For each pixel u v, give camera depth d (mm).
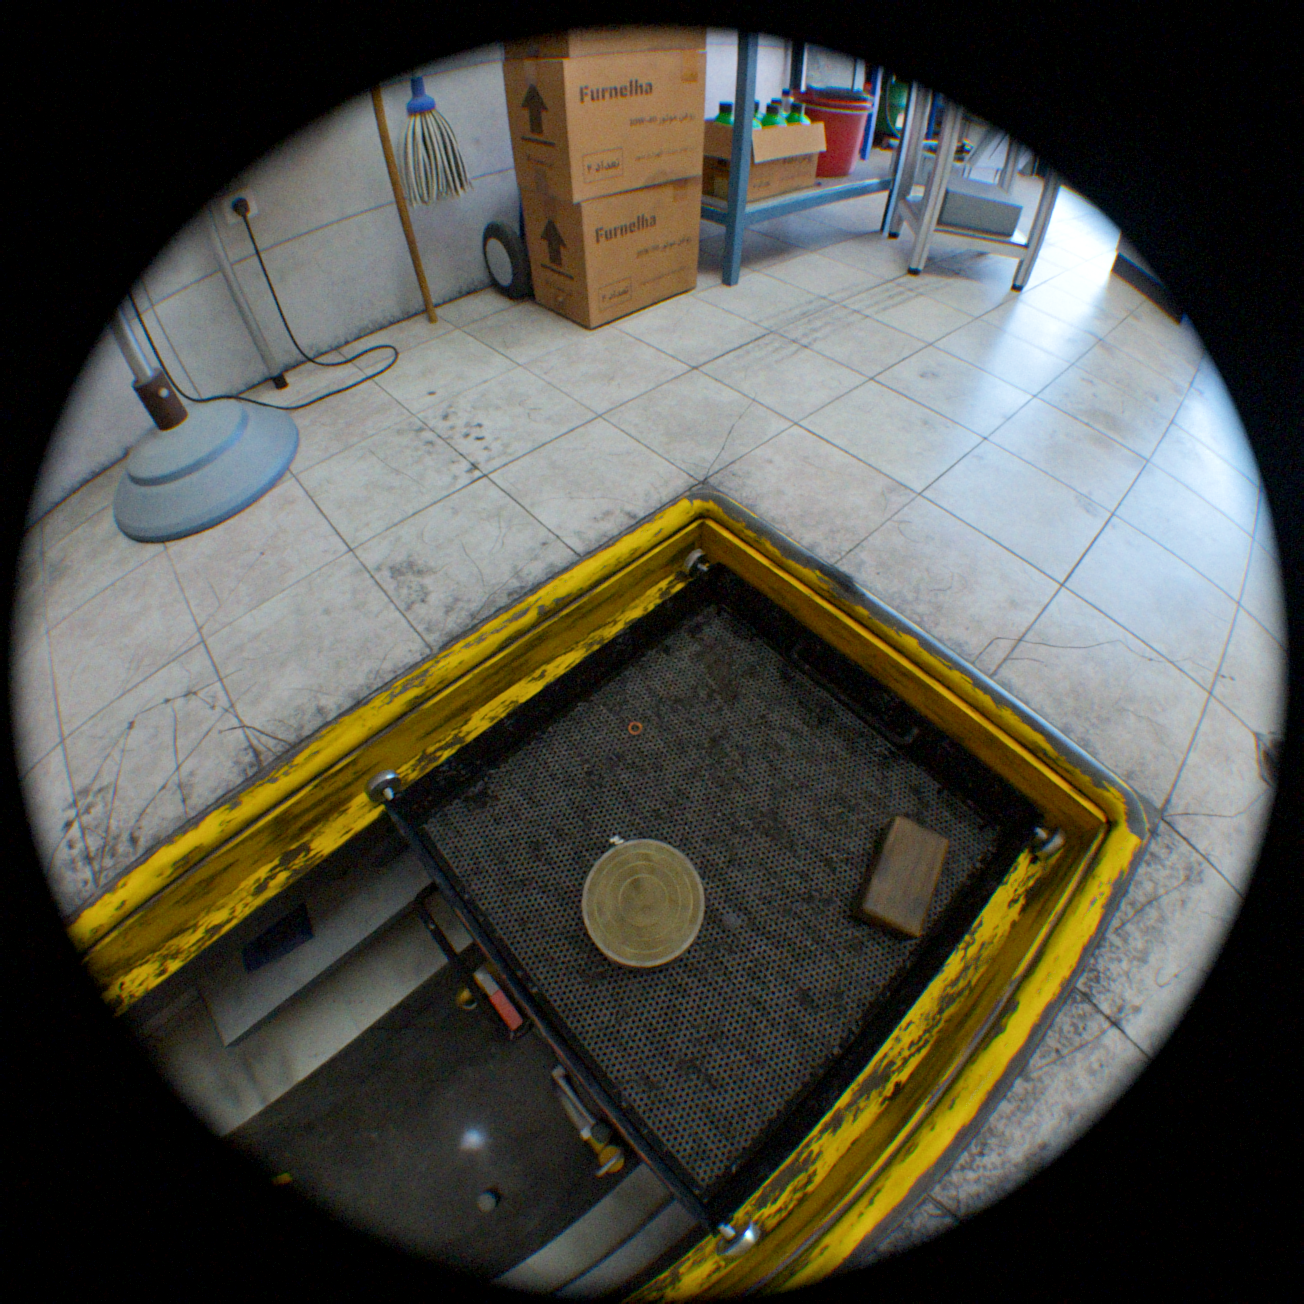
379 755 753
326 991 1390
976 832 793
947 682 760
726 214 1360
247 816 653
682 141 1132
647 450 1077
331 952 1033
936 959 649
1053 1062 516
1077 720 745
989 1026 546
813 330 1356
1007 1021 519
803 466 1048
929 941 713
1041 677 785
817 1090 616
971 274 1621
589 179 1076
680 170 1185
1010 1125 485
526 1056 1784
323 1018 1352
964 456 1073
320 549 943
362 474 1054
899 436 1104
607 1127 587
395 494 1018
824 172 1555
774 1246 463
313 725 753
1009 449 1089
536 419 1141
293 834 724
